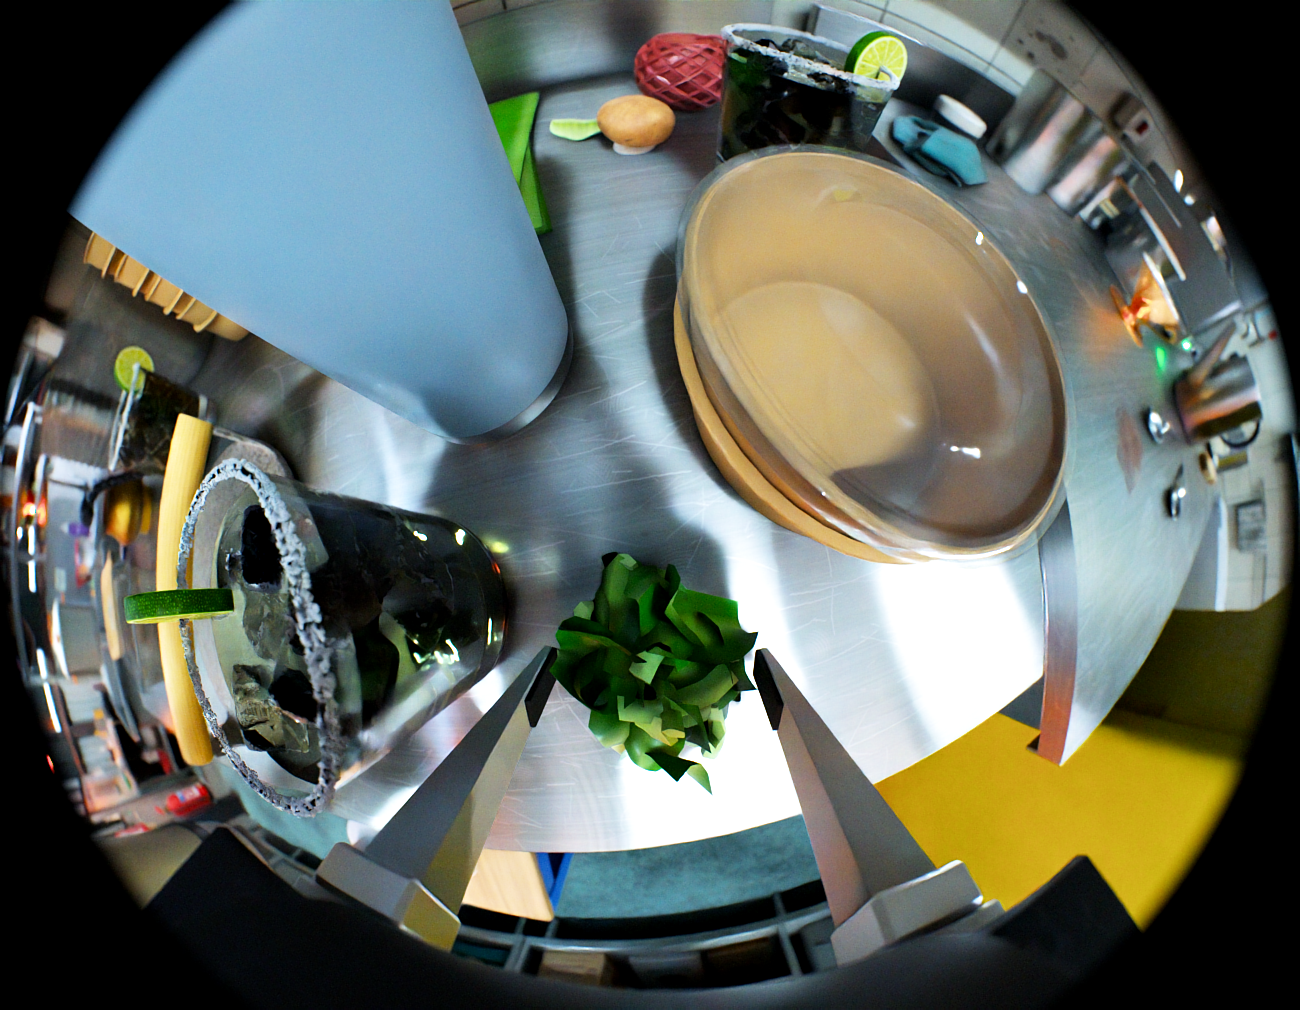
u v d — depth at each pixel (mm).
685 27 145
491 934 671
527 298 90
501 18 104
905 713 128
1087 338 150
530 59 159
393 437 151
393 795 128
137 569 153
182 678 75
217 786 855
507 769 78
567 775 130
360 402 155
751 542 141
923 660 131
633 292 156
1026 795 243
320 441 153
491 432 129
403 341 66
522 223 75
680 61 128
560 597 140
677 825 125
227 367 170
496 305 80
